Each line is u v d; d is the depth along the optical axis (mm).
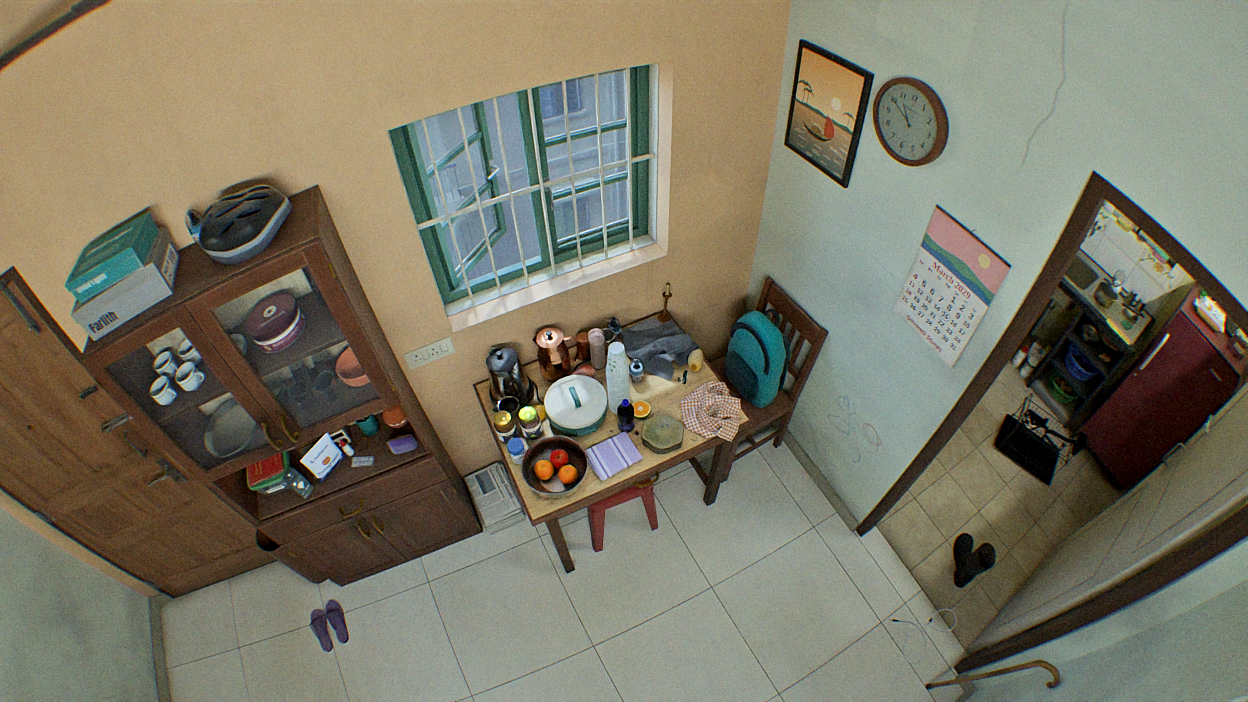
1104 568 1290
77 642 1271
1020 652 1505
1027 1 812
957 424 1626
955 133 1209
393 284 1641
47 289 909
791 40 1615
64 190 804
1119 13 619
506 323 2013
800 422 2592
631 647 2139
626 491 2156
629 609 2254
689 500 2601
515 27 1239
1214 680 480
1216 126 527
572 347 2256
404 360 1887
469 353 2028
